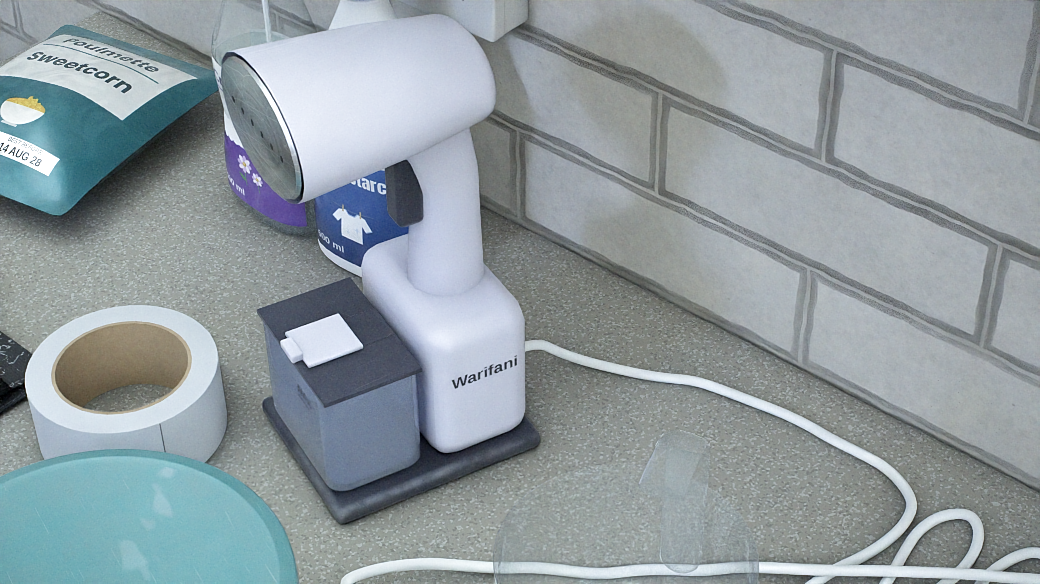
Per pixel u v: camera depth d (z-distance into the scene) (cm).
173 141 129.6
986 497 101.9
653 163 110.8
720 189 108.1
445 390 99.5
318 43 89.4
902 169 97.9
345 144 86.5
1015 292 96.9
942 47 92.1
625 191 113.8
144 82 127.0
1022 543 99.2
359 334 100.2
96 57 129.1
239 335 113.2
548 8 110.1
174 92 127.5
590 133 113.3
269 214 120.3
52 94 124.4
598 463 104.3
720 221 109.5
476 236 98.6
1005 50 89.6
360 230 114.5
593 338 112.7
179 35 139.0
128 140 123.8
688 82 105.4
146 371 109.2
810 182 102.9
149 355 108.3
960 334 101.1
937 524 100.4
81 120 123.1
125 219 122.6
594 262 119.4
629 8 105.6
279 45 89.5
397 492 101.3
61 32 135.7
